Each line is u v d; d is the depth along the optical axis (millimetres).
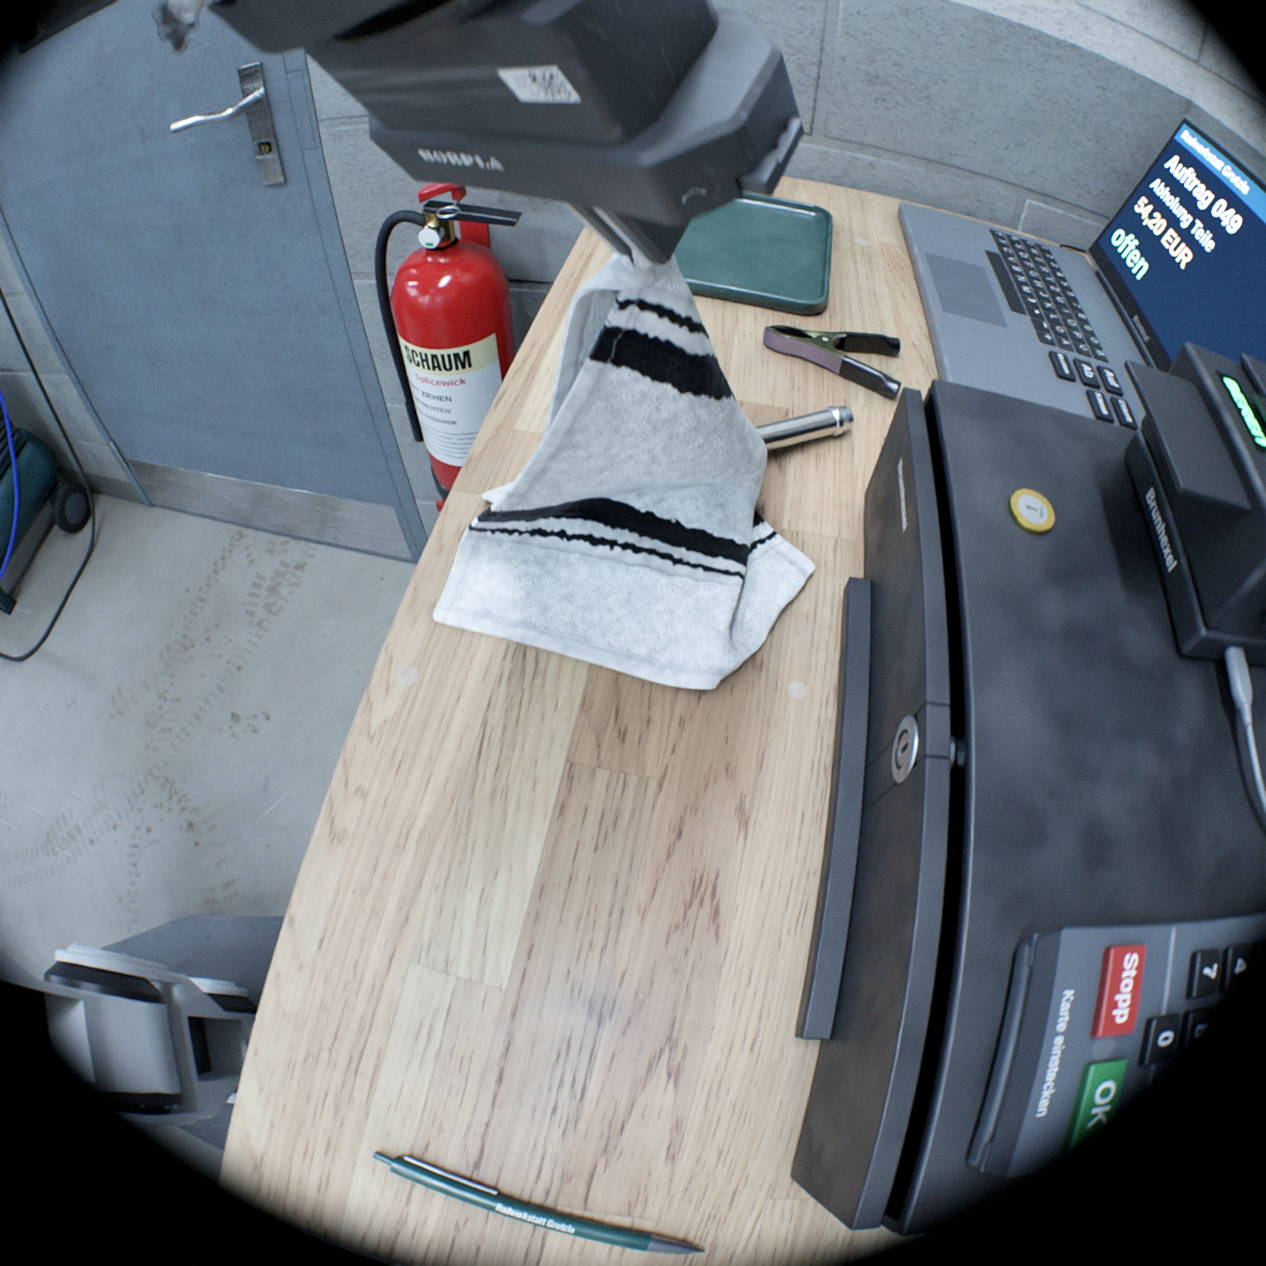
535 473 297
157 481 1516
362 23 104
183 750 1213
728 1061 214
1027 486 271
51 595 1433
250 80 680
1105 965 122
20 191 833
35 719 1205
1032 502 262
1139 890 159
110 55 630
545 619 345
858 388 460
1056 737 199
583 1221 160
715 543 361
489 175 160
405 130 155
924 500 276
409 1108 195
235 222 878
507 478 406
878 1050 157
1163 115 479
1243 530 179
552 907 259
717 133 121
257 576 1496
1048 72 506
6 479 1305
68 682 1280
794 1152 183
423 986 233
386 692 320
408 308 758
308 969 232
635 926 254
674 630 333
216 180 818
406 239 867
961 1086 129
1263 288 331
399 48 104
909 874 190
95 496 1656
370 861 267
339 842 272
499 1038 221
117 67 649
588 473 309
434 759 300
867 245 593
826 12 539
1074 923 157
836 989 214
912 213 611
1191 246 423
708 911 258
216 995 662
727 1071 211
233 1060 576
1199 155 405
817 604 353
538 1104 202
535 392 453
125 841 1064
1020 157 598
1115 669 214
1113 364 472
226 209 859
